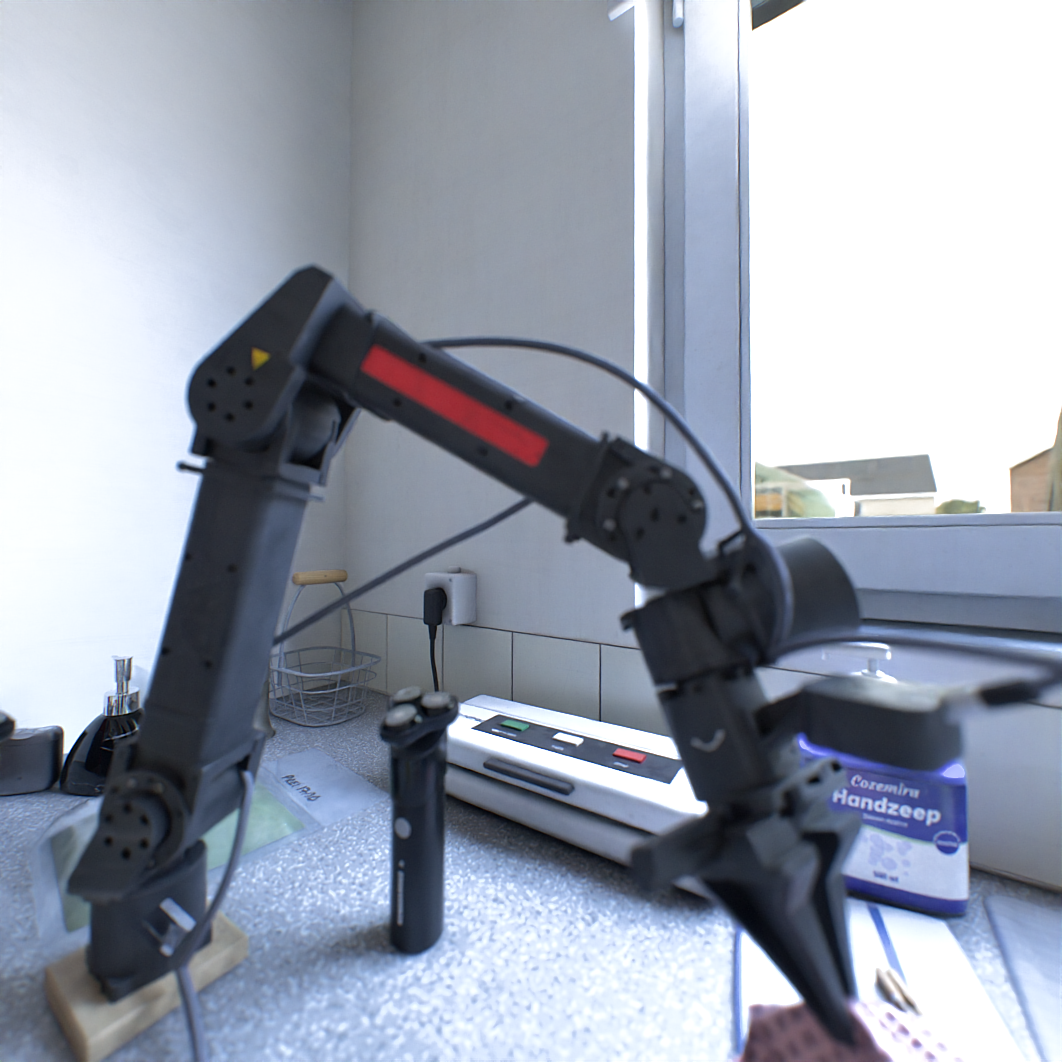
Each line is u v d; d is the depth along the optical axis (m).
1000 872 0.407
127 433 0.694
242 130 0.829
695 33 0.680
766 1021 0.216
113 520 0.680
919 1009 0.276
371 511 0.937
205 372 0.272
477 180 0.792
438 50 0.854
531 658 0.699
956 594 0.506
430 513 0.839
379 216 0.943
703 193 0.668
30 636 0.610
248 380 0.272
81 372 0.653
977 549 0.496
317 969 0.315
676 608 0.260
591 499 0.266
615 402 0.637
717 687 0.240
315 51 0.945
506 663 0.726
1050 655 0.152
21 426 0.605
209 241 0.785
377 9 0.962
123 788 0.284
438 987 0.303
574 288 0.678
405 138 0.902
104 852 0.275
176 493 0.743
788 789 0.222
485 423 0.272
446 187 0.834
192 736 0.285
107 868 0.274
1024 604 0.489
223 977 0.309
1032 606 0.486
